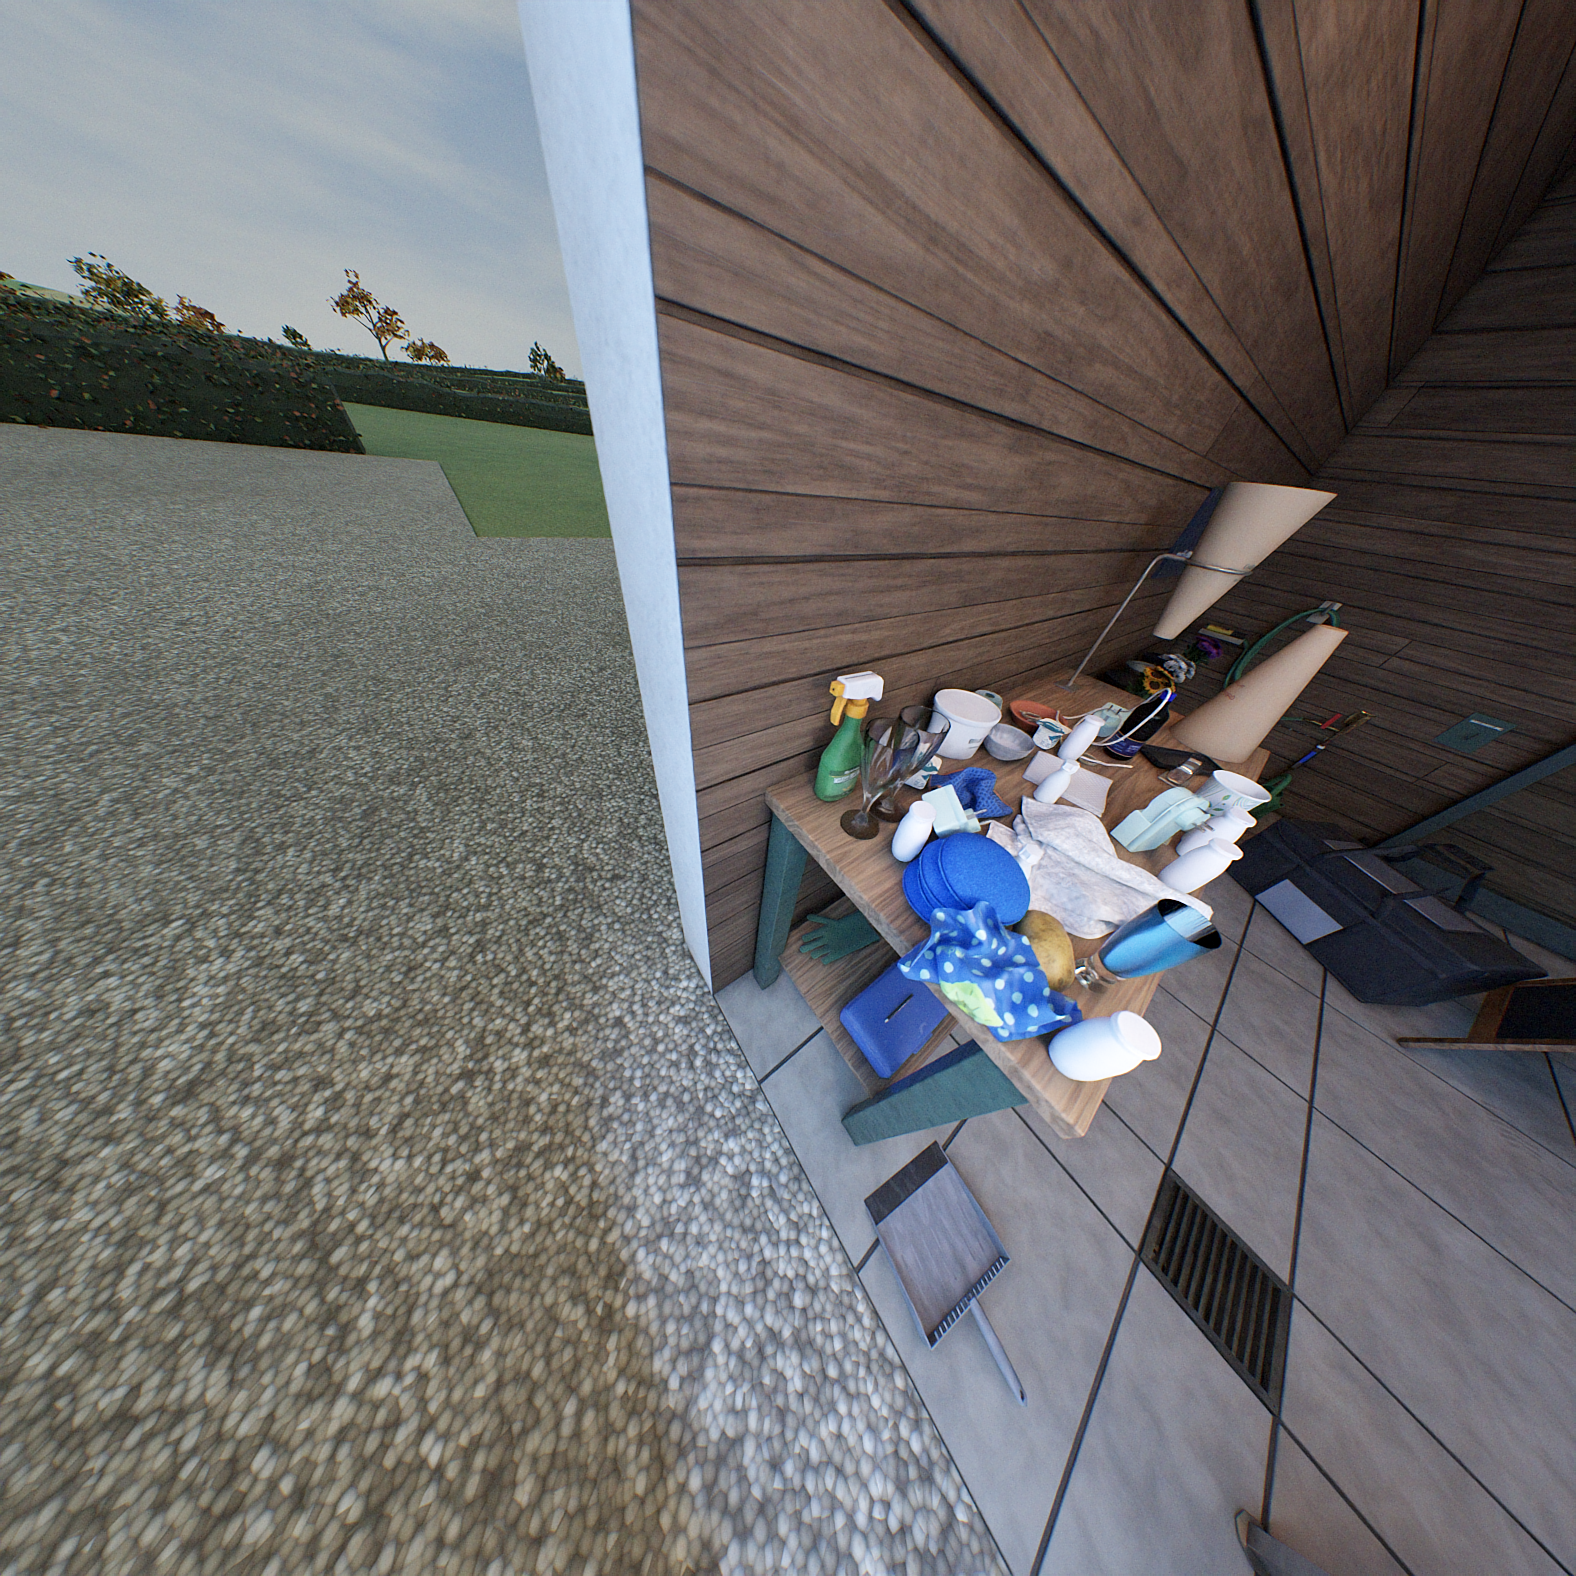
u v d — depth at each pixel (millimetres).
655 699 558
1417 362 1546
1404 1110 1151
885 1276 798
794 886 805
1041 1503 639
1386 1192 1000
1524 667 1575
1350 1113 1128
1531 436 1430
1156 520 968
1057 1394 718
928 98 259
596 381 353
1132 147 361
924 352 361
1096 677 1654
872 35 228
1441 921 1308
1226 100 389
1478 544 1568
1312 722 2034
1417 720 1807
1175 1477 670
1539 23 642
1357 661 1883
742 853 735
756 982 1204
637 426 318
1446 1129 1127
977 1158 954
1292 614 1990
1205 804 565
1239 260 551
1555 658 1523
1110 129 340
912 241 302
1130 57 315
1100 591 1037
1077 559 831
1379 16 439
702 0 190
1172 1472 673
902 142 264
